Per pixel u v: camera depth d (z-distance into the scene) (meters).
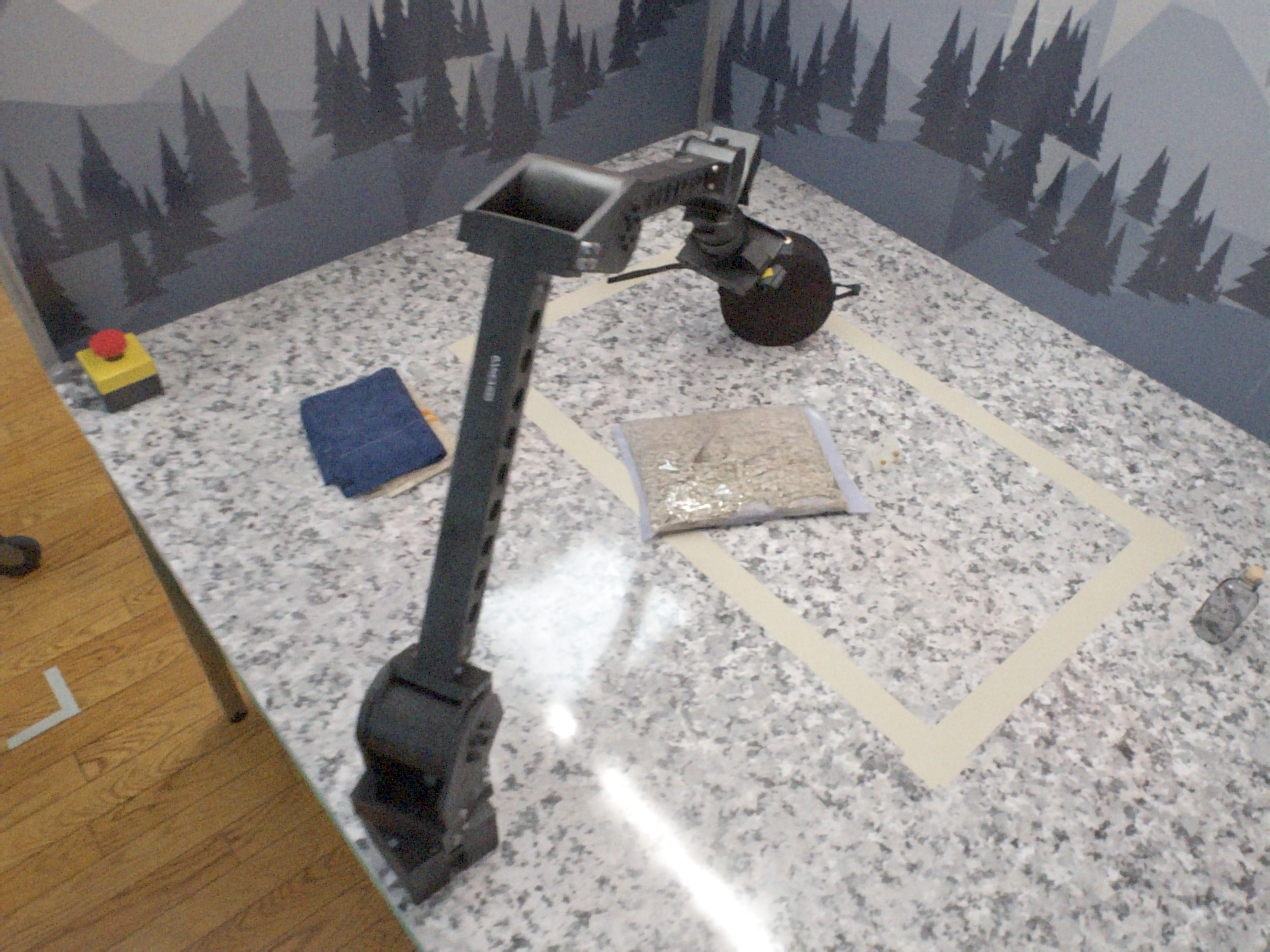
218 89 1.134
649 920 0.771
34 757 1.719
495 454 0.638
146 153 1.122
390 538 1.034
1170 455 1.191
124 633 1.913
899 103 1.410
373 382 1.154
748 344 1.302
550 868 0.796
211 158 1.178
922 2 1.308
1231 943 0.778
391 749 0.695
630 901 0.781
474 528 0.655
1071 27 1.171
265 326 1.277
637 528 1.062
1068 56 1.190
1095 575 1.048
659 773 0.861
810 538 1.065
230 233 1.255
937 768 0.877
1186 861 0.825
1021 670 0.956
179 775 1.712
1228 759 0.897
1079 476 1.156
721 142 1.005
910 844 0.826
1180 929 0.784
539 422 1.173
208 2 1.069
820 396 1.235
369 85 1.263
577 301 1.350
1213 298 1.187
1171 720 0.924
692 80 1.661
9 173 1.035
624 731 0.888
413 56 1.280
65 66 1.010
